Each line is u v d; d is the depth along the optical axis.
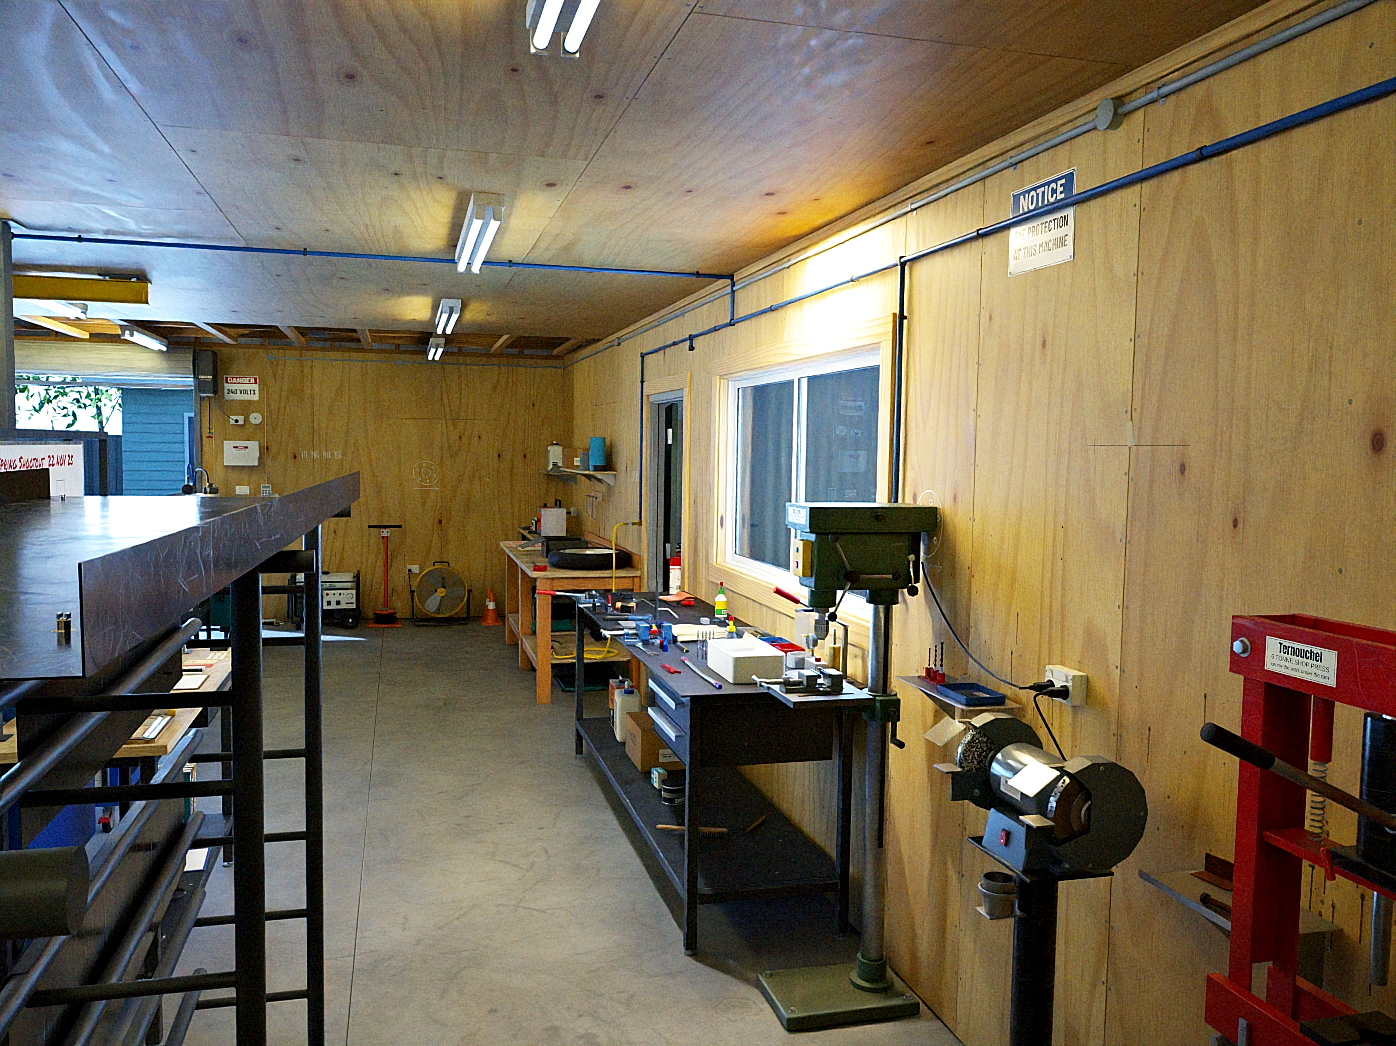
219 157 3.366
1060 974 2.780
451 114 2.887
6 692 1.375
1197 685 2.299
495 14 2.210
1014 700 2.985
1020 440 2.953
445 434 10.967
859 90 2.640
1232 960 1.755
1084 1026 2.683
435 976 3.641
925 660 3.491
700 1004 3.486
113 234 4.671
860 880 3.990
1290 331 2.057
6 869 0.398
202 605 8.422
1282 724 1.750
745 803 4.776
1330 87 1.967
